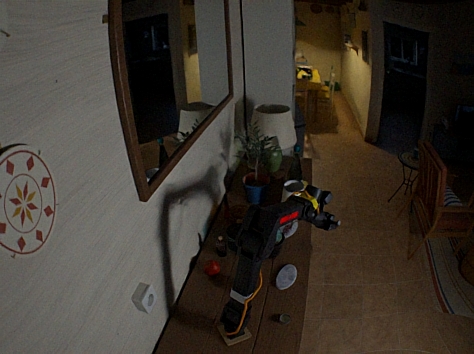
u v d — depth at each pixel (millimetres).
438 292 1504
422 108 5820
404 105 5880
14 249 264
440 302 1425
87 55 424
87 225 486
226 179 1546
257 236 673
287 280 987
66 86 389
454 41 2668
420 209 2058
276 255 1092
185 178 975
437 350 1170
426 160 1904
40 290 326
